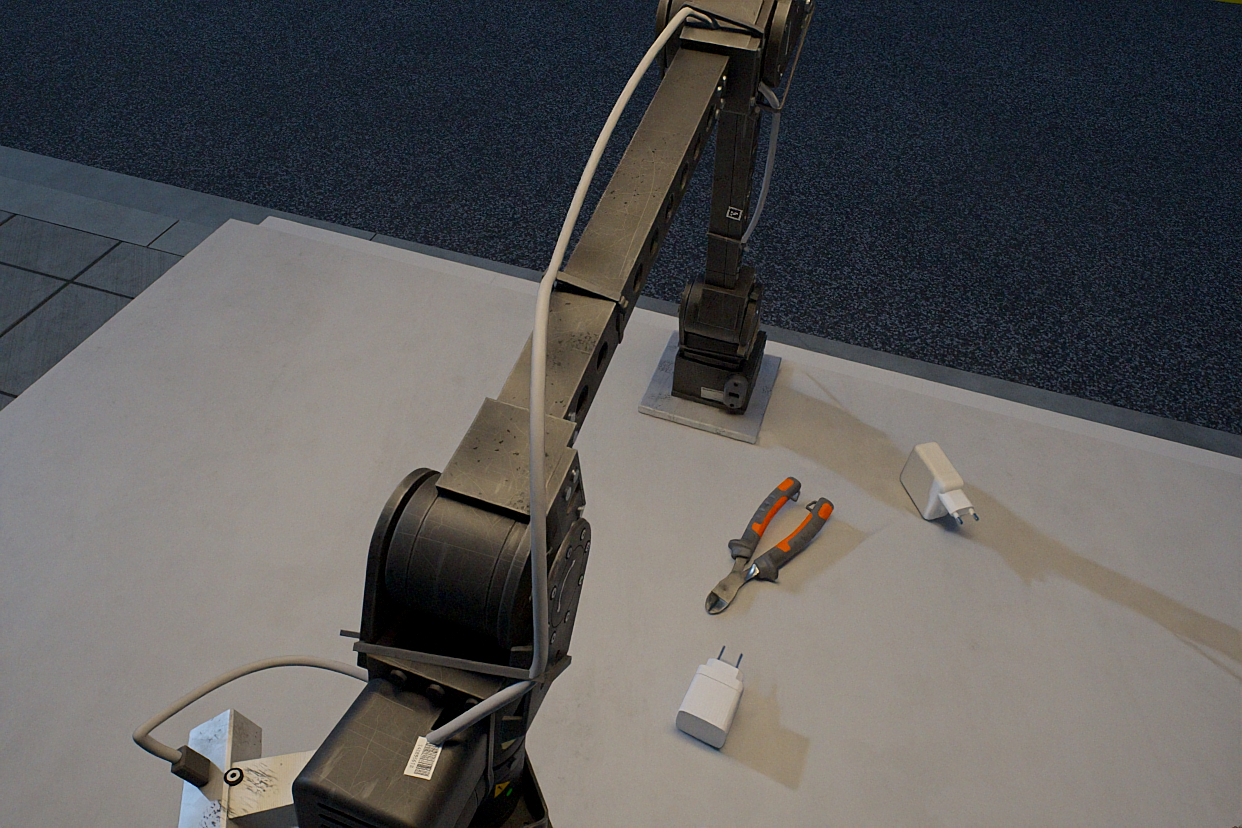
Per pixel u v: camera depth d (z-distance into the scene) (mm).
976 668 786
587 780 708
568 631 347
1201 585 855
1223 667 793
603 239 402
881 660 790
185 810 357
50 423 969
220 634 792
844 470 949
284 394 1010
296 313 1113
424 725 309
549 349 365
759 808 696
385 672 322
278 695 752
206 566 843
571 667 777
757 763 721
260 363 1046
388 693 319
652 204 415
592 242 401
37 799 687
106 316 2191
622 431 982
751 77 488
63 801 687
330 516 888
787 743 733
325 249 1212
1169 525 906
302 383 1024
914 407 1020
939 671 783
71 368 1032
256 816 355
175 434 962
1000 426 1001
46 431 961
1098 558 875
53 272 2313
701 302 851
